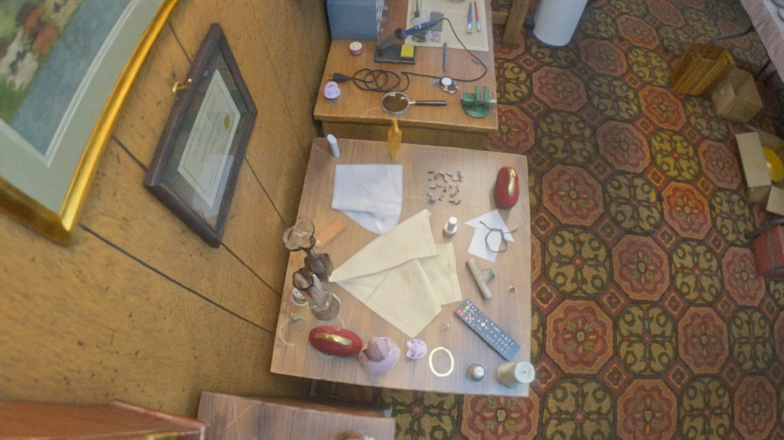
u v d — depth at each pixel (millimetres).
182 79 493
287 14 853
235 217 730
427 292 942
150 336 477
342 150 1106
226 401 587
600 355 1607
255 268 857
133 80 370
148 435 278
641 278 1722
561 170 1928
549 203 1865
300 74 1023
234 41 624
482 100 1094
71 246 331
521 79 2141
